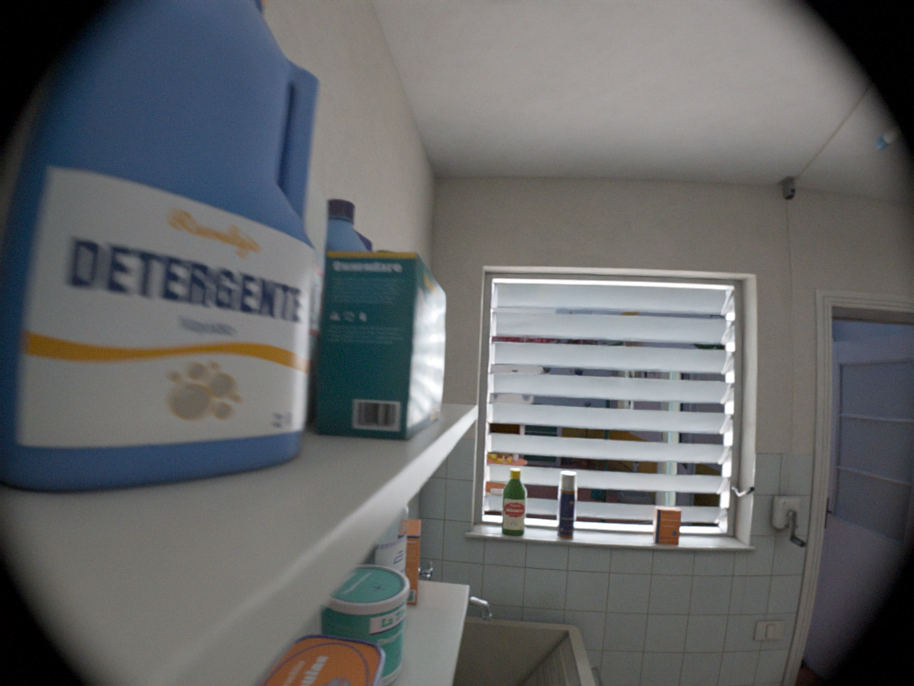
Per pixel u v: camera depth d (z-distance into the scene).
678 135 1.255
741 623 1.410
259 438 0.205
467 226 1.631
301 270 0.229
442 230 1.641
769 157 1.308
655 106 1.127
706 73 0.967
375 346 0.338
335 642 0.446
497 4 0.826
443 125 1.300
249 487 0.176
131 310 0.155
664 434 6.031
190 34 0.166
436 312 0.443
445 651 0.596
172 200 0.166
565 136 1.322
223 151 0.184
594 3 0.801
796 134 1.155
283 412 0.219
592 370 9.446
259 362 0.204
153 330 0.162
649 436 6.418
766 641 1.392
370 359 0.338
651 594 1.459
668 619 1.445
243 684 0.081
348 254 0.347
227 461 0.189
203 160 0.177
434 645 0.610
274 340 0.211
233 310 0.191
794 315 1.467
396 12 0.858
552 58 0.979
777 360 1.466
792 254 1.481
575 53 0.955
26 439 0.131
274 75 0.205
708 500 4.359
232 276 0.190
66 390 0.139
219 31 0.178
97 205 0.145
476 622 1.463
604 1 0.793
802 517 1.410
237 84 0.187
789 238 1.449
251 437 0.201
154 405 0.162
